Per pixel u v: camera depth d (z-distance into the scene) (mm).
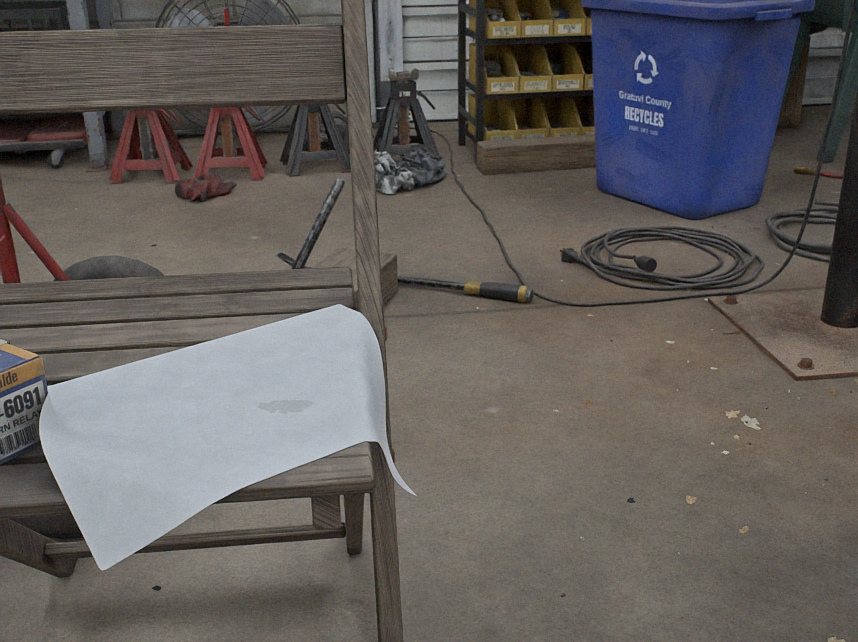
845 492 1365
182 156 3082
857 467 1425
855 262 1789
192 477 586
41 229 2551
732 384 1678
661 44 2462
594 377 1709
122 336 788
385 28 3604
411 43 3688
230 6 3555
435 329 1913
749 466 1431
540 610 1143
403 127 3145
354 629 1117
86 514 568
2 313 836
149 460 595
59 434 608
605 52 2629
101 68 832
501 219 2585
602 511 1329
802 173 2977
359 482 587
